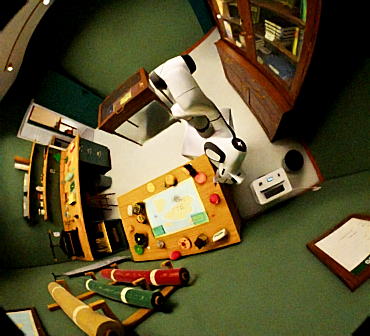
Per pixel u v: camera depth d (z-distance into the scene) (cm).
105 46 155.7
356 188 42.1
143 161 237.5
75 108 241.8
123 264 109.4
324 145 97.8
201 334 17.2
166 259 101.8
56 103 197.6
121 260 129.4
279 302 18.9
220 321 20.7
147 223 112.4
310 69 45.5
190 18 178.3
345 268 12.1
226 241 85.9
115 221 229.6
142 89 135.9
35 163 150.0
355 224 22.0
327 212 48.9
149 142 239.6
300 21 26.5
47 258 109.4
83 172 233.8
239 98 189.0
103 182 241.7
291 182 144.3
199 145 113.1
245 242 79.8
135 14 123.8
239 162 53.3
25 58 74.3
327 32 19.1
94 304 18.9
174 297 39.7
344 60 28.6
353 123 48.3
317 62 40.0
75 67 166.3
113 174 265.7
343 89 44.1
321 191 89.1
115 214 246.7
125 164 255.1
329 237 29.2
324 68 43.8
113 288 36.6
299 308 13.1
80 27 95.9
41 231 122.6
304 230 50.0
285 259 37.5
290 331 8.4
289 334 7.8
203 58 231.6
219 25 98.6
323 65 41.5
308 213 66.4
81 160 199.3
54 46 97.5
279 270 33.1
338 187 66.8
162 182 113.1
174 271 47.3
